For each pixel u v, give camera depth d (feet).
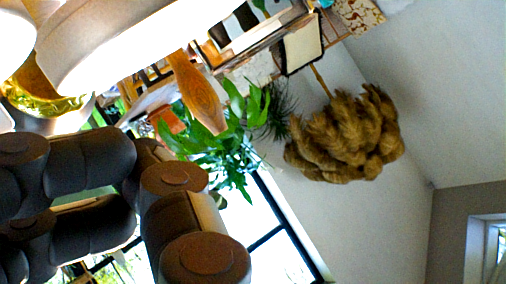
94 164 0.523
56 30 0.905
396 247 20.217
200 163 18.259
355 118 16.859
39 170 0.502
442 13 16.811
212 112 1.606
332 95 20.414
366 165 17.350
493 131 17.570
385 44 19.240
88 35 0.884
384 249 20.047
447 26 16.903
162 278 0.440
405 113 20.194
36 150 0.505
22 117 1.767
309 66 20.303
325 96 20.313
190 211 0.501
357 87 20.816
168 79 8.077
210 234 0.475
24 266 0.525
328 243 19.380
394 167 20.755
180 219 0.492
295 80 20.022
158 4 0.867
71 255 0.554
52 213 0.556
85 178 0.524
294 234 19.844
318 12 18.095
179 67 1.610
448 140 19.232
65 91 1.031
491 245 19.151
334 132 16.987
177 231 0.483
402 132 20.840
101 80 1.120
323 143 17.451
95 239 0.560
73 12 0.894
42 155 0.500
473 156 18.732
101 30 0.877
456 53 17.142
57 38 0.910
